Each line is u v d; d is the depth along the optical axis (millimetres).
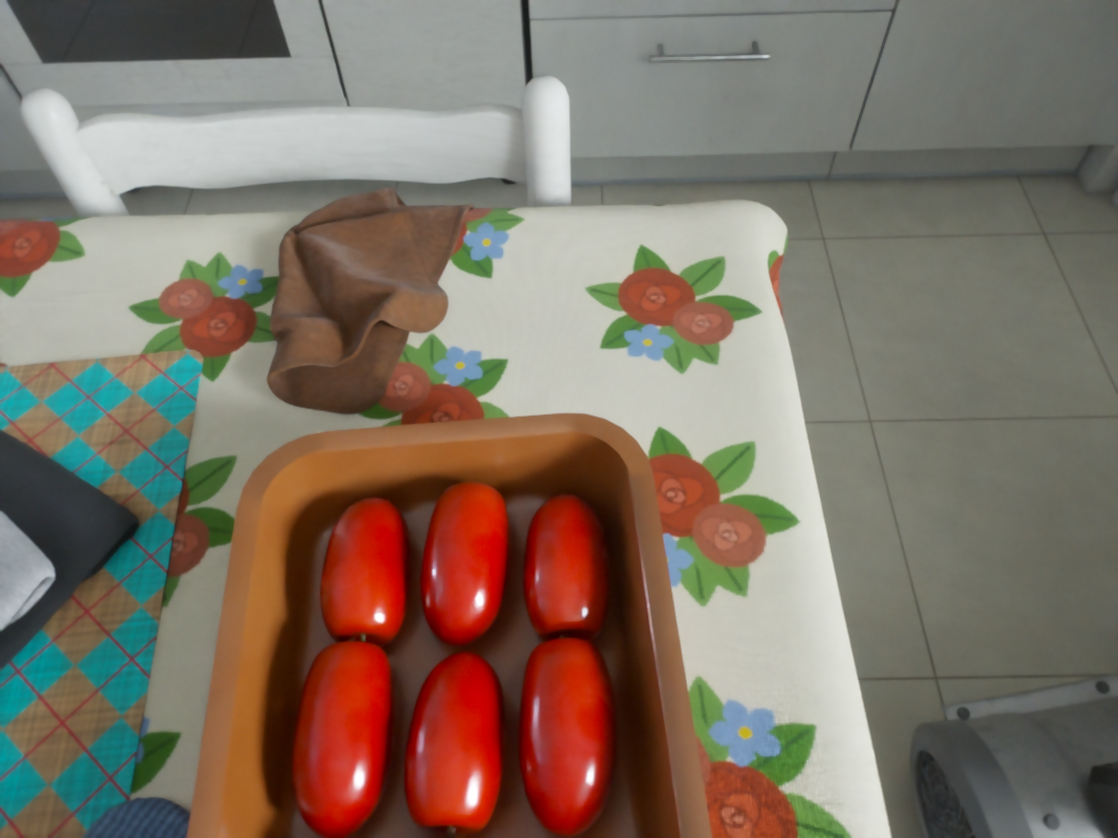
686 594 464
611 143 1595
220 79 1475
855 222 1679
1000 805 790
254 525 429
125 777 416
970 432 1400
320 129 661
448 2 1369
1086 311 1539
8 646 446
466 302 587
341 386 544
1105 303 1549
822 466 1370
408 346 566
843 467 1368
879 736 1136
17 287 604
